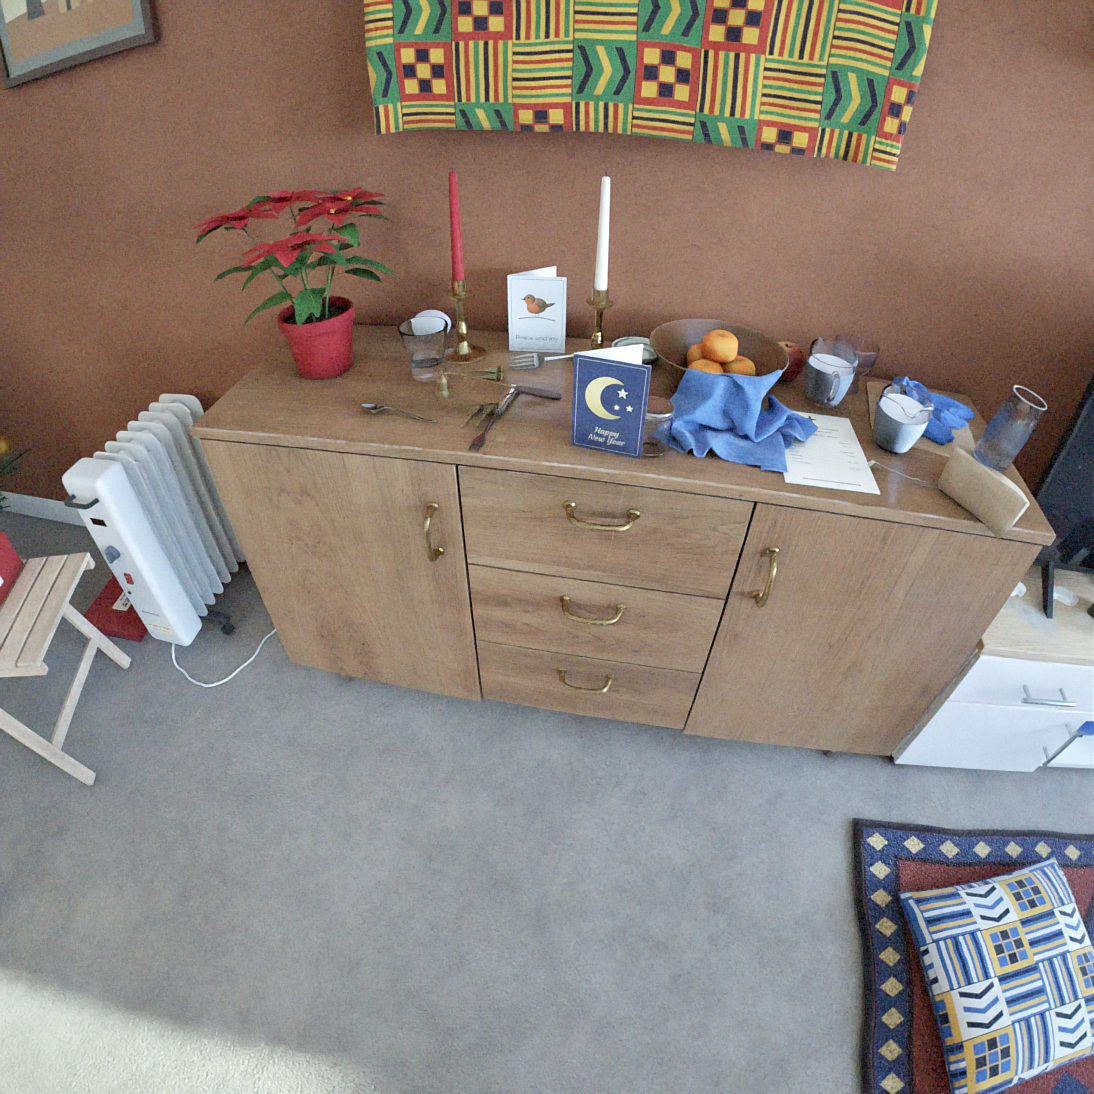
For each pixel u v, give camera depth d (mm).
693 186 978
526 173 1019
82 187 1142
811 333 1107
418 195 1077
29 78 948
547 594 1068
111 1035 865
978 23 681
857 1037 902
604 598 1047
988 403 1101
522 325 1118
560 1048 929
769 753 1387
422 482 955
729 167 943
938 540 830
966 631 935
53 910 1030
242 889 1128
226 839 1208
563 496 920
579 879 1178
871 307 1044
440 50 825
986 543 813
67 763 1211
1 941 954
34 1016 856
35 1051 806
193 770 1328
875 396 1048
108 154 1083
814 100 773
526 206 1060
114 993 927
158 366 1459
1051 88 706
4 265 1314
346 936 1075
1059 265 887
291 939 1060
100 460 1203
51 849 1134
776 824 1253
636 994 1001
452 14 783
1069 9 615
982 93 750
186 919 1065
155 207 1161
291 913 1100
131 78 966
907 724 1129
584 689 1164
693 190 983
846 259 998
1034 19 646
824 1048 896
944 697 1116
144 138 1054
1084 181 780
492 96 864
